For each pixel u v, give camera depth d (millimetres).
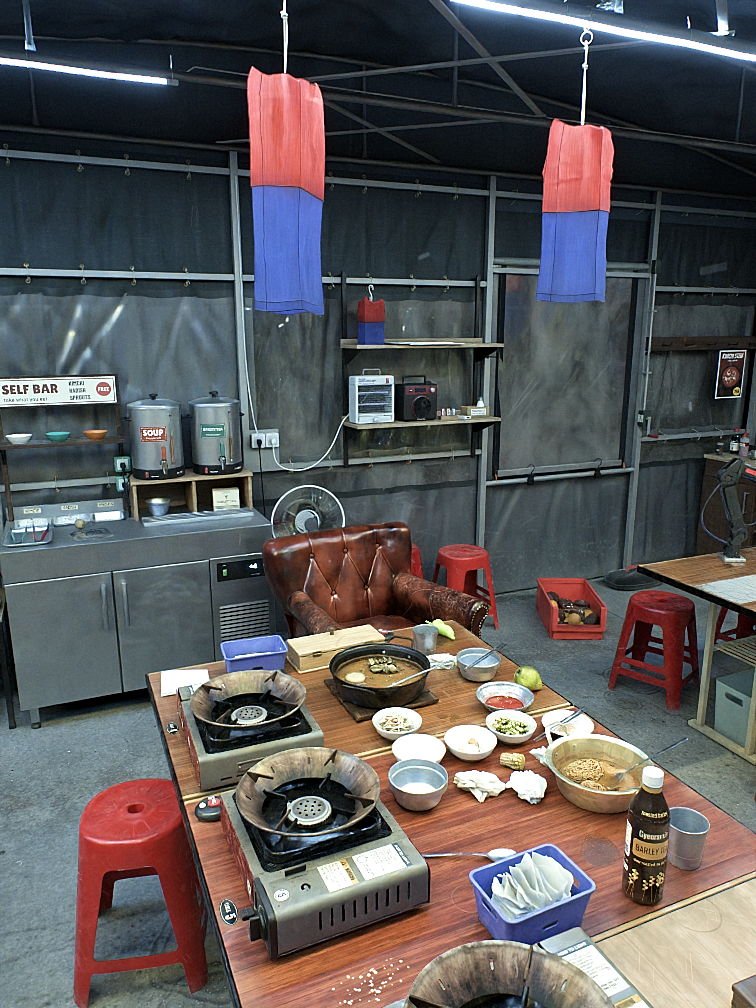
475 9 3082
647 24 2152
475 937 1208
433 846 1422
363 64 3735
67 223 3406
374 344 3853
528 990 978
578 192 2128
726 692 3104
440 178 4085
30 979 1988
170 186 3533
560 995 944
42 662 3130
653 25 2161
